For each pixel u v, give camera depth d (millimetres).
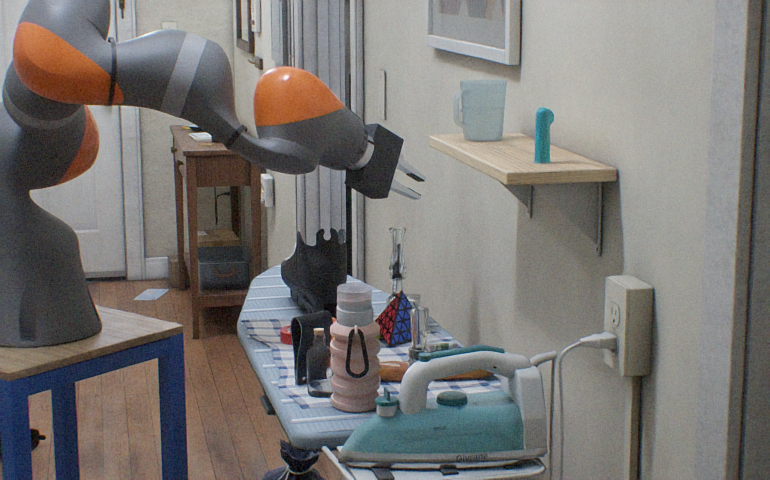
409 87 2916
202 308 6104
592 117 1844
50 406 4727
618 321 1683
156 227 6660
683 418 1594
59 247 2467
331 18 4370
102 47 2072
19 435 2315
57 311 2459
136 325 2588
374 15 3247
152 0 6450
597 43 1814
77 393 4873
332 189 4478
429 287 2815
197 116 2122
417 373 1745
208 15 6517
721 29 1409
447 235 2650
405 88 2954
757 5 1351
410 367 1757
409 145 2940
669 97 1593
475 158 1871
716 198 1438
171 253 6699
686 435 1587
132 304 6185
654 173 1646
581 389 1934
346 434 1842
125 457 4223
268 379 2082
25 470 2334
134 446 4322
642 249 1694
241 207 6552
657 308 1655
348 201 5507
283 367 2136
